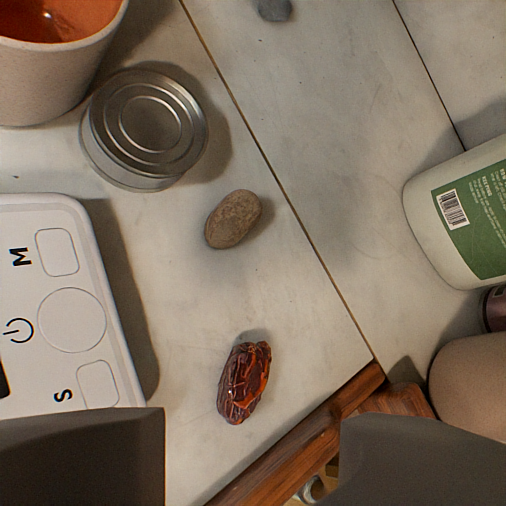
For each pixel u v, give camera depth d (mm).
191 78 305
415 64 451
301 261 338
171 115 267
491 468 62
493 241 370
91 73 226
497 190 347
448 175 373
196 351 281
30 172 239
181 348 276
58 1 249
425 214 394
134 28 286
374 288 376
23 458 58
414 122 437
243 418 276
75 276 220
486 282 410
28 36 246
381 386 363
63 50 188
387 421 95
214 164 307
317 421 307
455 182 367
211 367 285
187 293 283
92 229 232
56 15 254
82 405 210
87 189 256
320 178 360
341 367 345
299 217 342
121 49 279
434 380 382
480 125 456
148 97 259
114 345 228
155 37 293
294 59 361
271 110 341
